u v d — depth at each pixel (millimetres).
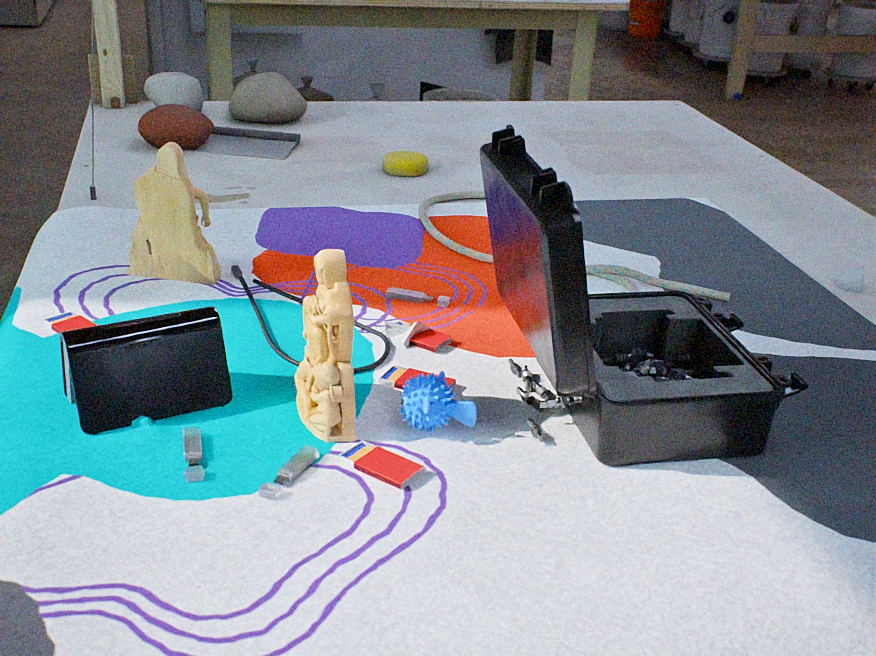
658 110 2125
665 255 1396
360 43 4813
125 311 1156
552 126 1971
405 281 1272
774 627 754
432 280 1279
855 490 917
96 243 1311
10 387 993
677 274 1338
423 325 1128
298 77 4820
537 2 2883
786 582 795
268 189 1560
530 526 844
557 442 960
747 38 5559
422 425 950
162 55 4634
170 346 956
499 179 921
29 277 1242
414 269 1308
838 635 756
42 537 790
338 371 924
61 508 825
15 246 3331
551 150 1827
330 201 1528
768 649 741
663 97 5659
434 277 1288
